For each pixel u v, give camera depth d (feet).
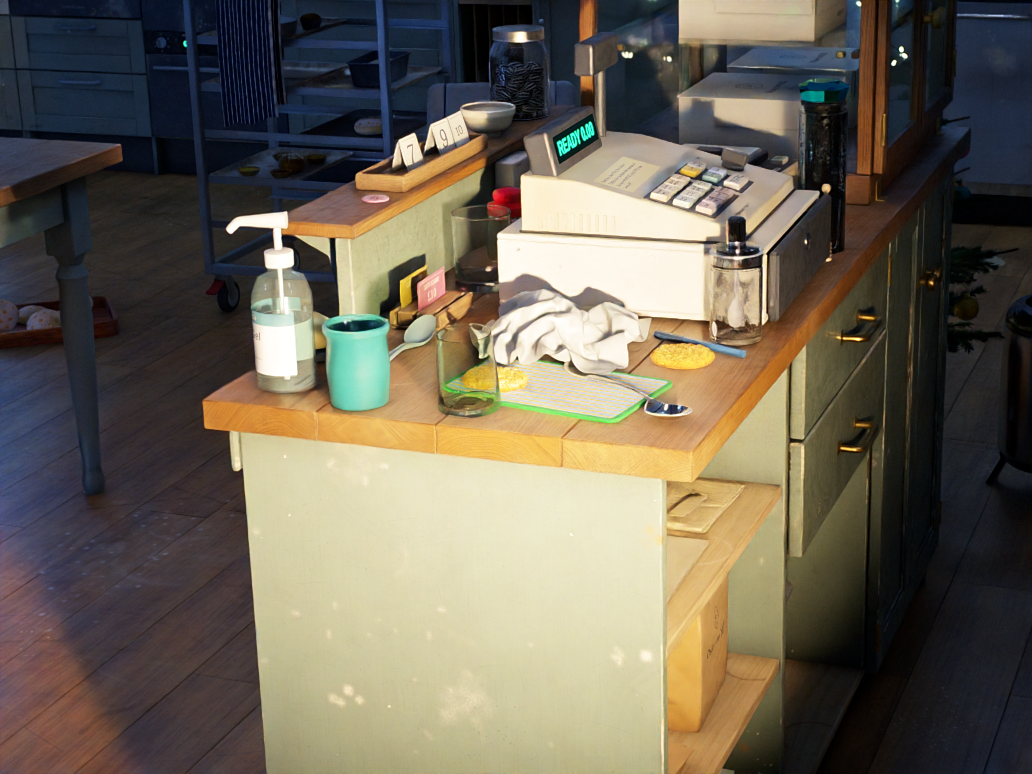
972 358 17.548
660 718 7.466
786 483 9.025
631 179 8.613
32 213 13.906
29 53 25.780
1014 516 14.121
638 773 7.578
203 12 24.660
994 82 21.402
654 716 7.473
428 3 23.545
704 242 8.315
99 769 11.071
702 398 7.506
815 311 8.582
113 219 23.464
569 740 7.646
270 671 8.073
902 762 10.885
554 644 7.536
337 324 7.556
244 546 14.011
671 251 8.347
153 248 22.104
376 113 19.691
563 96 15.369
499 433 7.225
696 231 8.323
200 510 14.679
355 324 7.583
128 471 15.493
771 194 8.810
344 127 19.166
